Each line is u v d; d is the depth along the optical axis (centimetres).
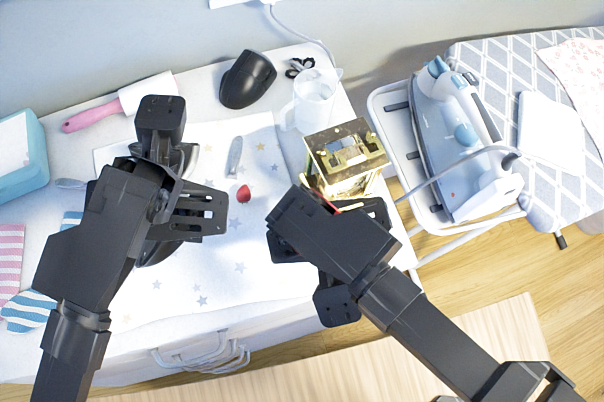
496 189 59.6
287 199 42.3
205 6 69.7
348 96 111.6
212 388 68.9
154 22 68.8
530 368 32.9
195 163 70.5
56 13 58.3
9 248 64.1
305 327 114.9
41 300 61.6
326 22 83.5
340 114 78.2
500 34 104.5
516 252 162.0
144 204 31.4
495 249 162.0
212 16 72.5
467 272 158.0
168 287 64.8
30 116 67.5
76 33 63.7
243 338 95.1
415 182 73.6
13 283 62.2
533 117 75.2
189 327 63.0
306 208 41.4
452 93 65.3
